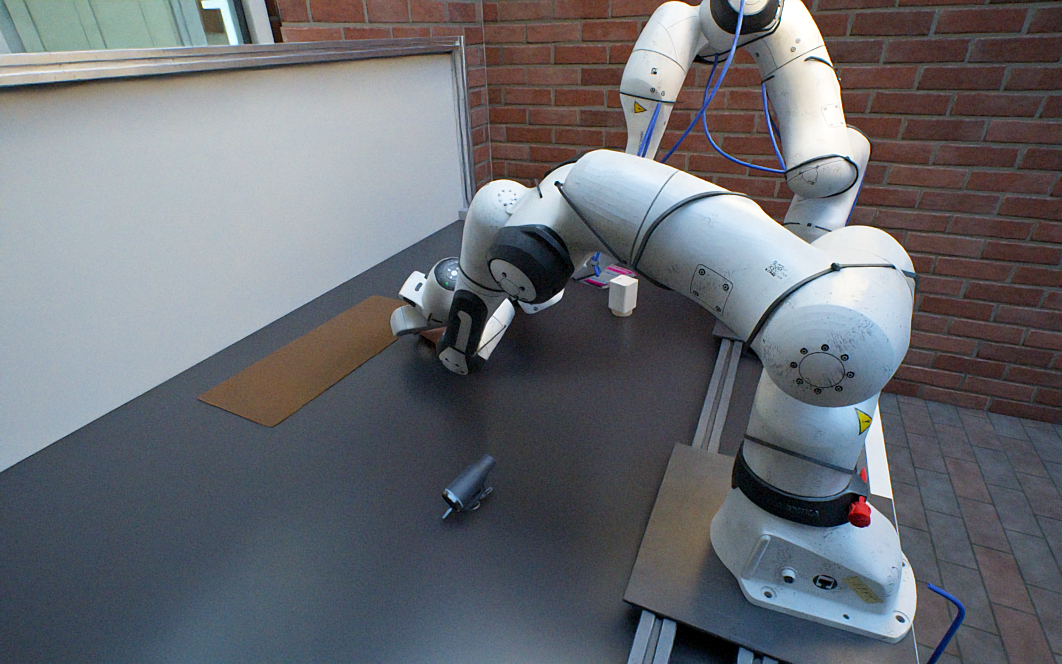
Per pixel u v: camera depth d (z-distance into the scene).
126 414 1.017
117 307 1.002
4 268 0.842
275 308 1.331
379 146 1.556
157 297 1.065
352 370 1.125
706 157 2.043
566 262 0.595
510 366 1.127
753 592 0.604
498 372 1.108
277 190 1.270
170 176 1.042
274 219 1.278
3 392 0.871
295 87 1.260
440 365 1.137
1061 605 1.382
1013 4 1.526
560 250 0.588
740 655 0.559
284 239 1.315
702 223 0.495
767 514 0.584
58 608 0.671
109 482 0.861
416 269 1.603
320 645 0.621
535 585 0.681
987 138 1.685
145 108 0.979
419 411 1.001
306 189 1.347
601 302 1.378
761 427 0.560
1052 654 1.277
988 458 1.848
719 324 1.165
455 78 1.804
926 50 1.645
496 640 0.621
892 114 1.755
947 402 2.109
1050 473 1.780
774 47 0.956
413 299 1.077
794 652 0.555
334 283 1.498
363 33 1.569
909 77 1.692
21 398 0.894
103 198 0.946
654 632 0.590
